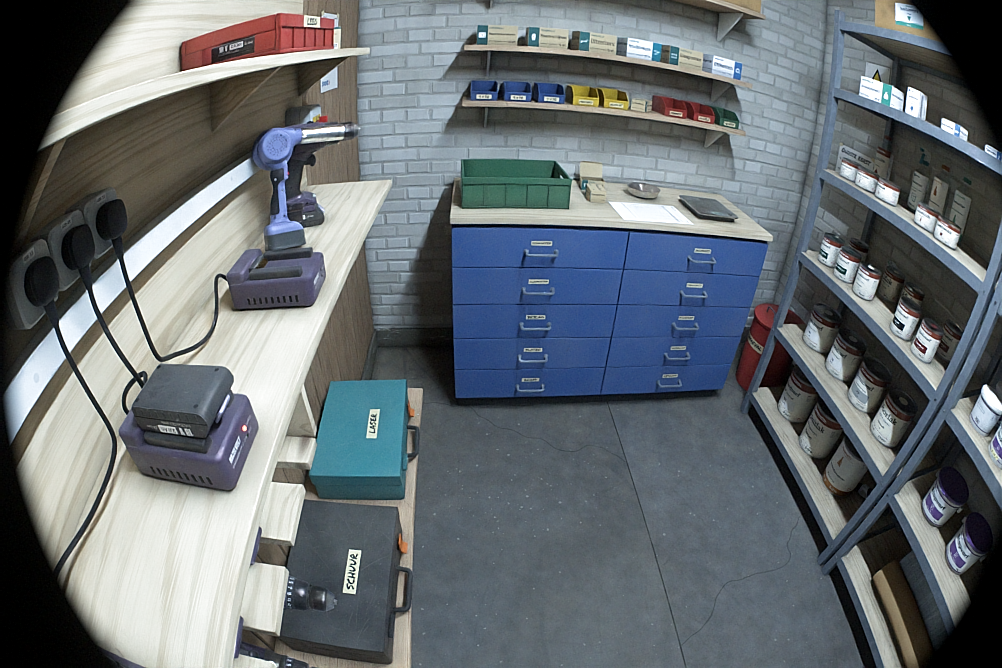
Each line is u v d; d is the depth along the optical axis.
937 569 0.855
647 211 1.830
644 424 2.171
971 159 0.958
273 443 0.476
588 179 2.041
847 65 1.582
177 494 0.393
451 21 1.651
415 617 1.351
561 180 1.700
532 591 1.469
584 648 1.289
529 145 2.026
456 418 2.147
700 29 1.711
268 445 0.472
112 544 0.314
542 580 1.507
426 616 1.359
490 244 1.724
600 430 2.130
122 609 0.259
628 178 2.150
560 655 1.268
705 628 1.324
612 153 2.074
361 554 0.996
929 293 1.358
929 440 1.000
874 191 1.324
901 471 1.116
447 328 2.531
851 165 1.395
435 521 1.687
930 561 0.888
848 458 1.528
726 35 1.720
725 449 2.043
